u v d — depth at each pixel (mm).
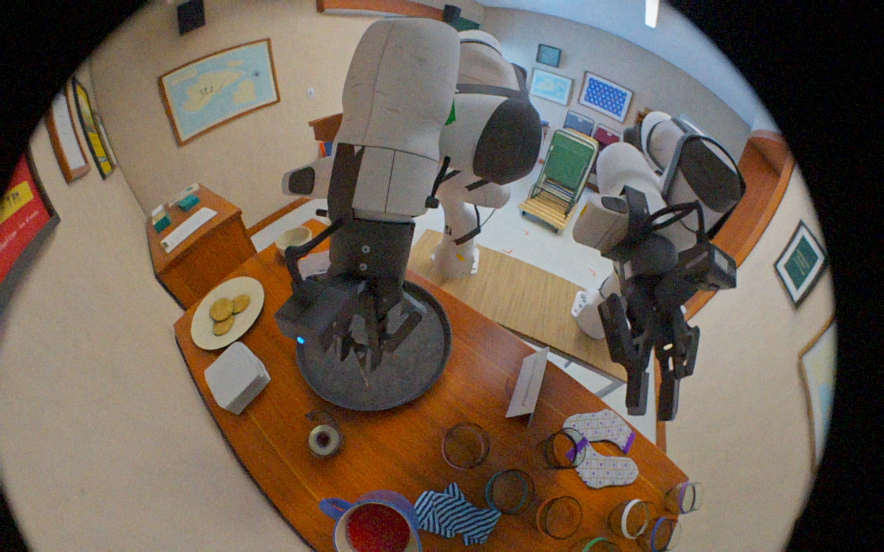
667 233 155
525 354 553
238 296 624
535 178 3007
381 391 505
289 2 600
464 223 718
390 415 485
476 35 193
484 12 1568
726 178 75
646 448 420
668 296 144
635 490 374
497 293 870
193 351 550
